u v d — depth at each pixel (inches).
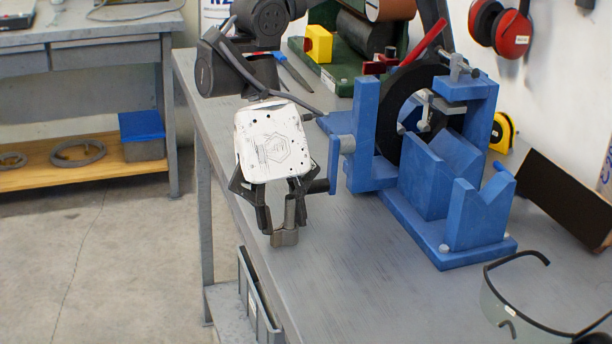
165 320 78.07
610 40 37.94
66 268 85.86
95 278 84.44
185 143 122.82
